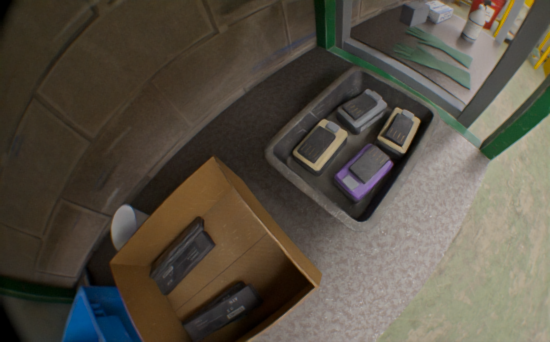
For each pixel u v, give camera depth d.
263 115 0.524
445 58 0.623
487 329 0.382
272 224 0.339
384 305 0.321
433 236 0.372
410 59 0.602
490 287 0.451
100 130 0.269
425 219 0.389
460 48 0.663
